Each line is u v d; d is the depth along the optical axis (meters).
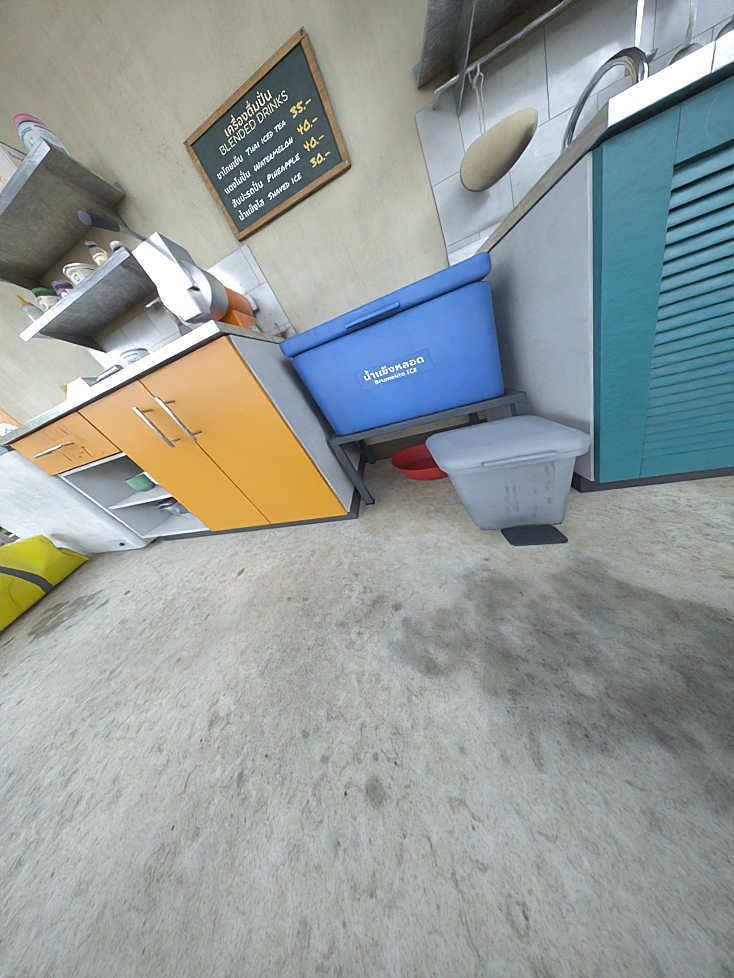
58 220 0.866
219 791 0.342
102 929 0.271
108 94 0.730
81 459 0.855
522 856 0.235
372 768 0.317
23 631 0.884
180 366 0.570
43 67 0.723
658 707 0.289
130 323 1.130
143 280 0.880
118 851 0.321
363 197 0.755
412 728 0.338
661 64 0.545
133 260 0.819
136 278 0.911
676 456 0.479
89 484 1.043
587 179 0.319
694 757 0.253
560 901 0.212
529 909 0.213
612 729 0.285
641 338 0.386
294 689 0.430
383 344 0.604
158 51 0.667
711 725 0.267
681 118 0.272
